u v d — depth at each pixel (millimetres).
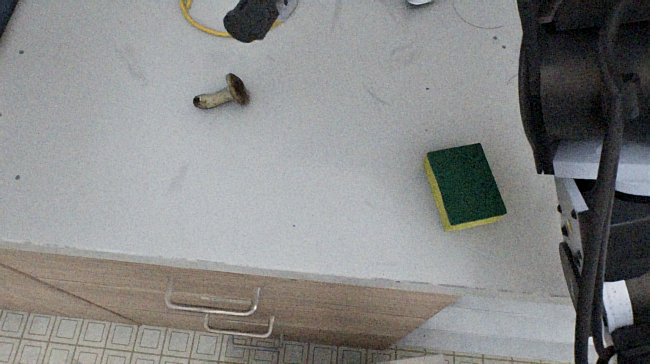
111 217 482
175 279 618
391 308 653
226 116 531
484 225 482
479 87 550
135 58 563
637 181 210
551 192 497
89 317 1145
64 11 592
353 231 478
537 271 463
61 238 472
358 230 479
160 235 475
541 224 483
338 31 582
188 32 579
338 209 488
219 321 969
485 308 716
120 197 491
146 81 549
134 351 1278
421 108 538
